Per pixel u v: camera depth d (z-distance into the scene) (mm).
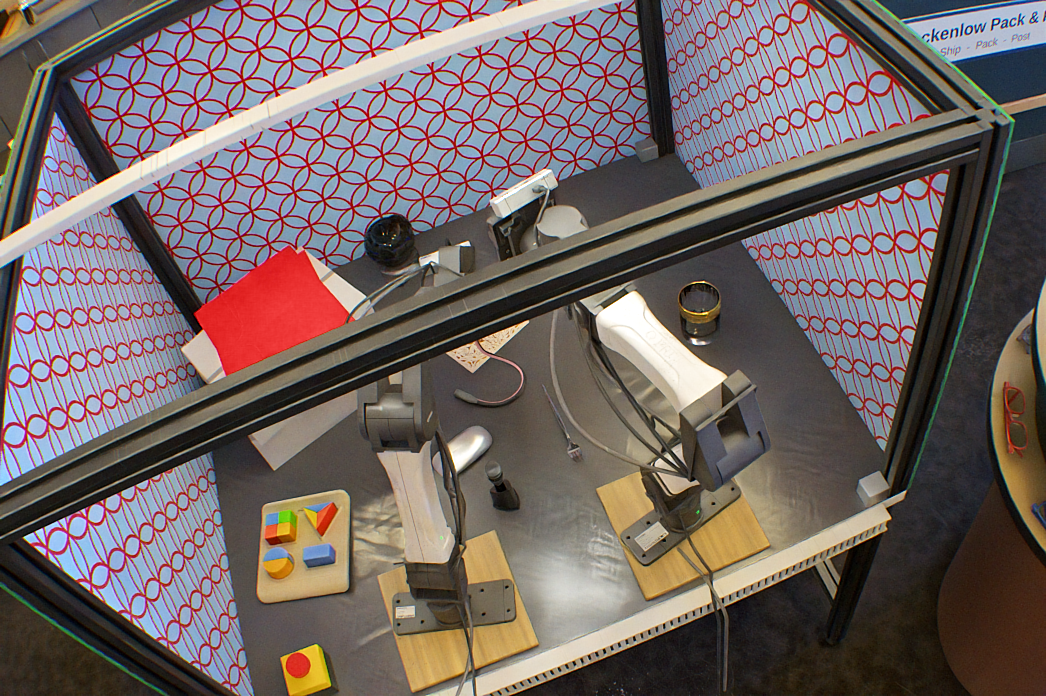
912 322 1167
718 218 741
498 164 1807
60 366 1054
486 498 1487
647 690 2022
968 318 2485
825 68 1102
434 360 1667
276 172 1603
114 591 996
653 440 1508
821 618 2059
